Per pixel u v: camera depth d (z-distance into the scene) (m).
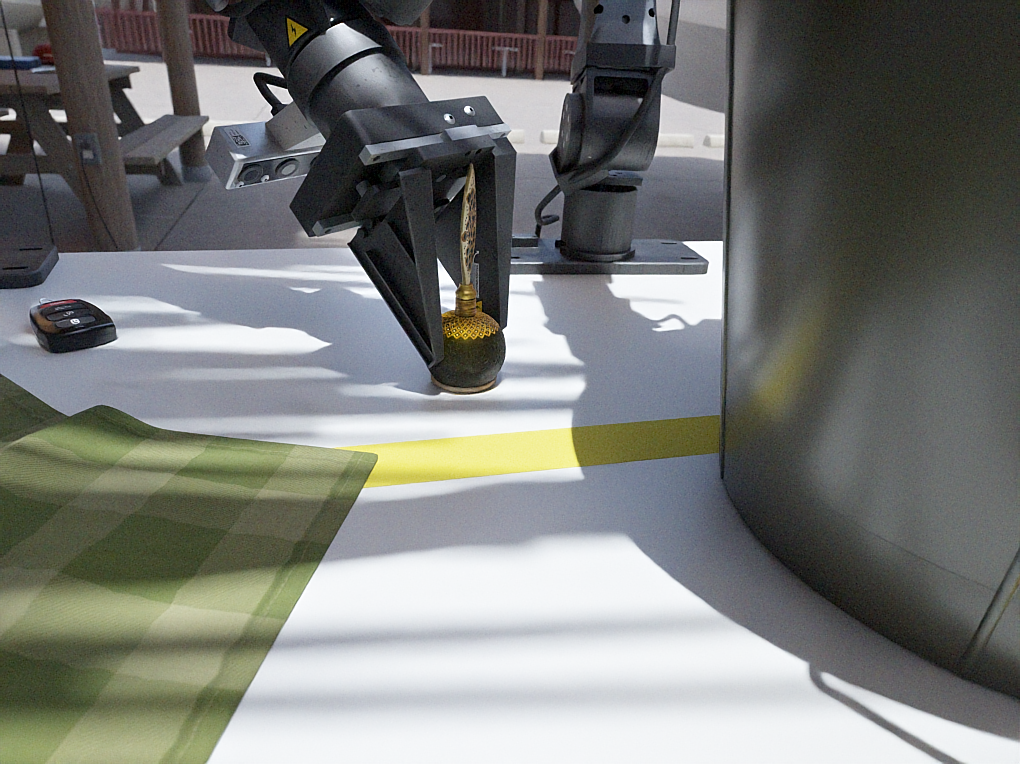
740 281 0.251
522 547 0.264
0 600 0.216
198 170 4.961
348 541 0.262
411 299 0.355
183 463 0.298
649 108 0.516
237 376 0.378
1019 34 0.142
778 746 0.194
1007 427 0.175
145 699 0.195
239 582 0.238
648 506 0.292
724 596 0.246
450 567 0.252
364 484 0.295
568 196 0.576
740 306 0.254
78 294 0.475
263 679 0.205
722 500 0.298
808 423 0.226
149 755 0.181
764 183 0.220
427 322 0.345
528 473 0.309
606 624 0.231
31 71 3.664
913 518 0.205
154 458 0.299
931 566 0.207
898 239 0.178
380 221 0.349
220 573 0.241
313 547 0.256
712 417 0.365
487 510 0.283
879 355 0.194
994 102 0.150
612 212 0.564
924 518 0.202
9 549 0.242
